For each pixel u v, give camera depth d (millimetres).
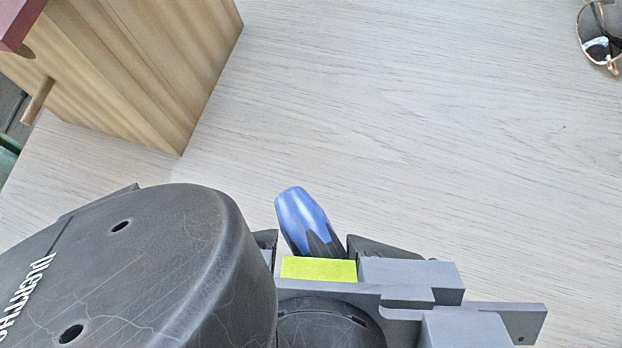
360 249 233
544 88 350
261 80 391
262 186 359
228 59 404
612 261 299
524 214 321
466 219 326
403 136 355
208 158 374
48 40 245
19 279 65
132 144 390
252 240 59
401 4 396
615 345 281
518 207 323
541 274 305
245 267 52
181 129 367
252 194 358
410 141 353
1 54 295
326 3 409
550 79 352
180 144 371
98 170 387
